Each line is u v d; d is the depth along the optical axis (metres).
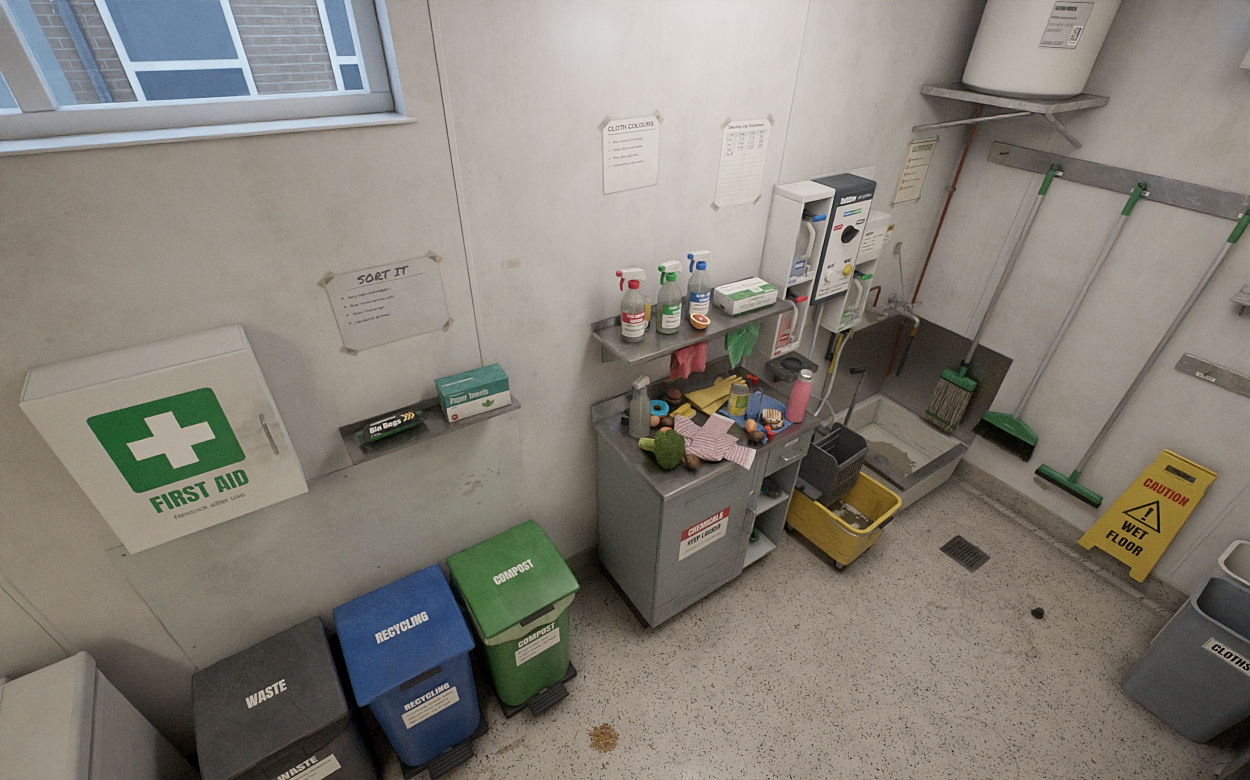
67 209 1.090
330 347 1.505
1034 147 2.504
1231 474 2.299
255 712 1.564
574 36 1.460
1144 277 2.332
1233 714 2.043
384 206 1.407
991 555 2.887
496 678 2.072
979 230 2.799
